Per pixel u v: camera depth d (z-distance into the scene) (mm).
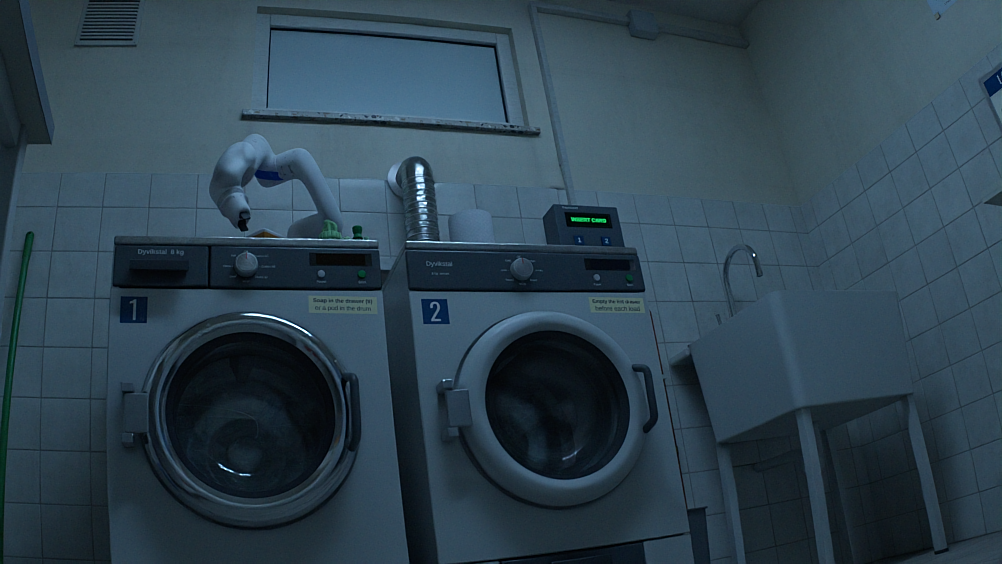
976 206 2304
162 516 1396
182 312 1574
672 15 3442
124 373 1481
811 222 3128
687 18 3470
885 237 2725
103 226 2207
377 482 1570
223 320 1552
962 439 2331
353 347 1671
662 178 2999
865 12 2766
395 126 2699
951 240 2415
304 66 2760
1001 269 2203
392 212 2553
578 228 2632
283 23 2778
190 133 2434
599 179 2894
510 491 1636
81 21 2445
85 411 1980
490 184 2719
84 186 2232
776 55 3318
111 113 2366
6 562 1729
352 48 2861
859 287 2858
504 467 1623
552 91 2950
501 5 3107
